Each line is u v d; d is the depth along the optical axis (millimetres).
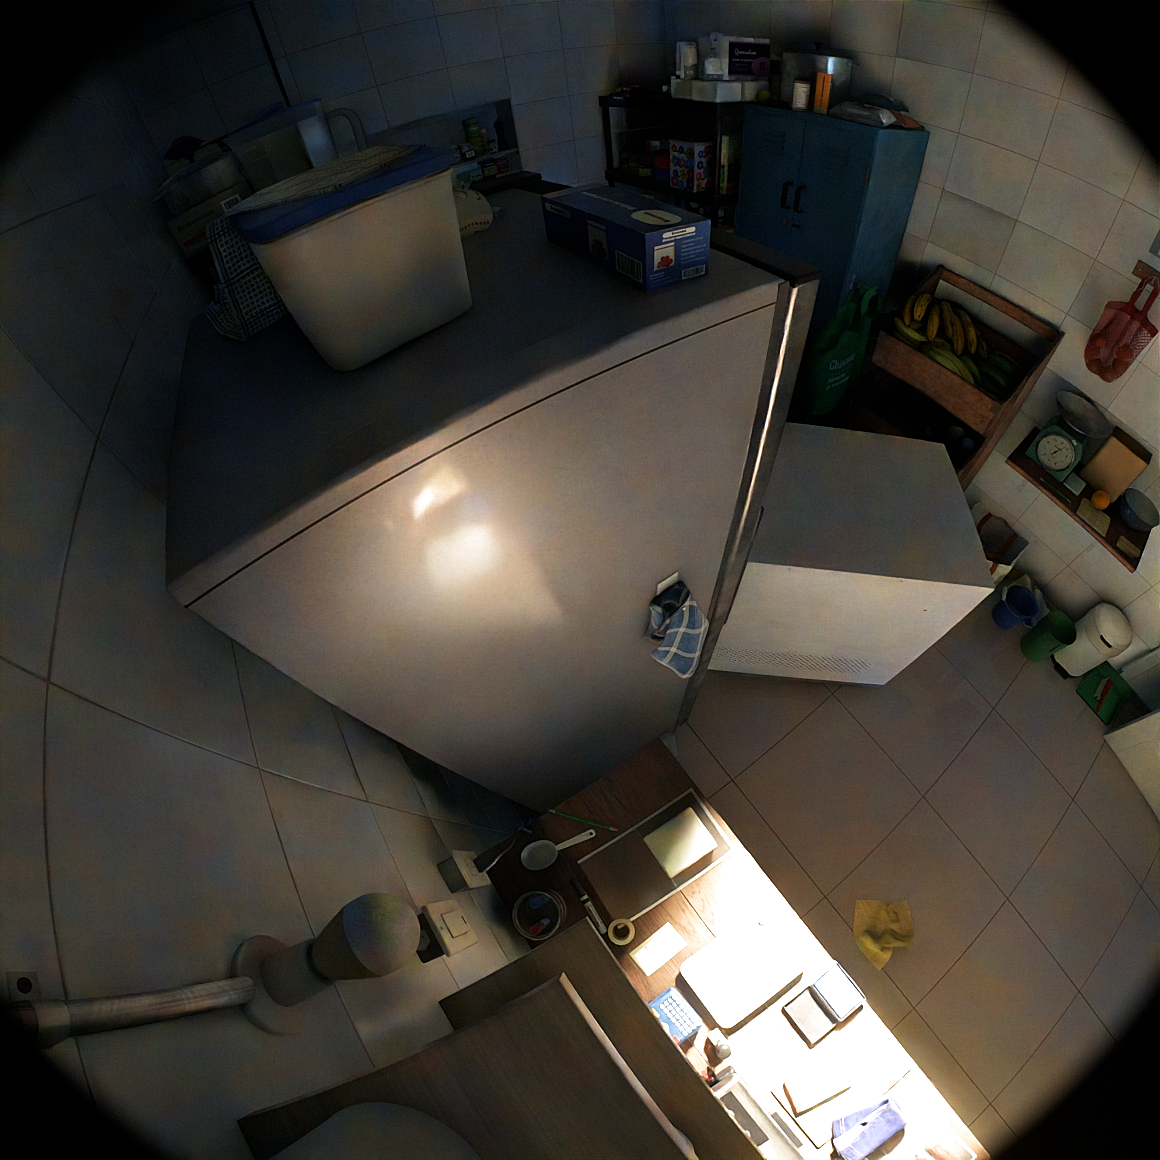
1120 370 1095
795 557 1240
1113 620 1472
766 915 808
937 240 1545
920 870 1462
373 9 1187
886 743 1762
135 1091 114
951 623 1294
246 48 1068
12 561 226
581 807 997
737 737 1880
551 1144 147
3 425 249
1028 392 1494
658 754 1042
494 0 1358
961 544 1194
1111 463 1272
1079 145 828
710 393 466
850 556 1221
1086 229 990
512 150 1991
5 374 260
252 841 351
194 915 237
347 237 291
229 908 273
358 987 340
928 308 1646
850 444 1450
